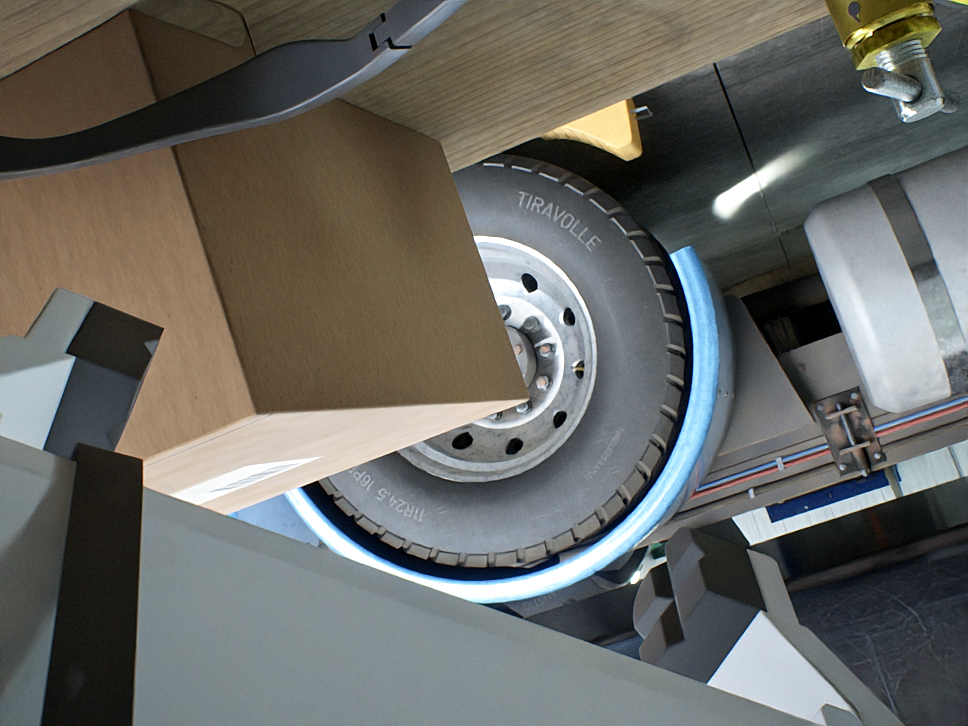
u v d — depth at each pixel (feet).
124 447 1.074
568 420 11.103
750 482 12.841
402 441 1.609
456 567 12.537
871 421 12.551
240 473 1.369
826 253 10.604
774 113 13.730
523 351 11.489
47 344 0.505
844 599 10.305
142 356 0.528
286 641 0.379
